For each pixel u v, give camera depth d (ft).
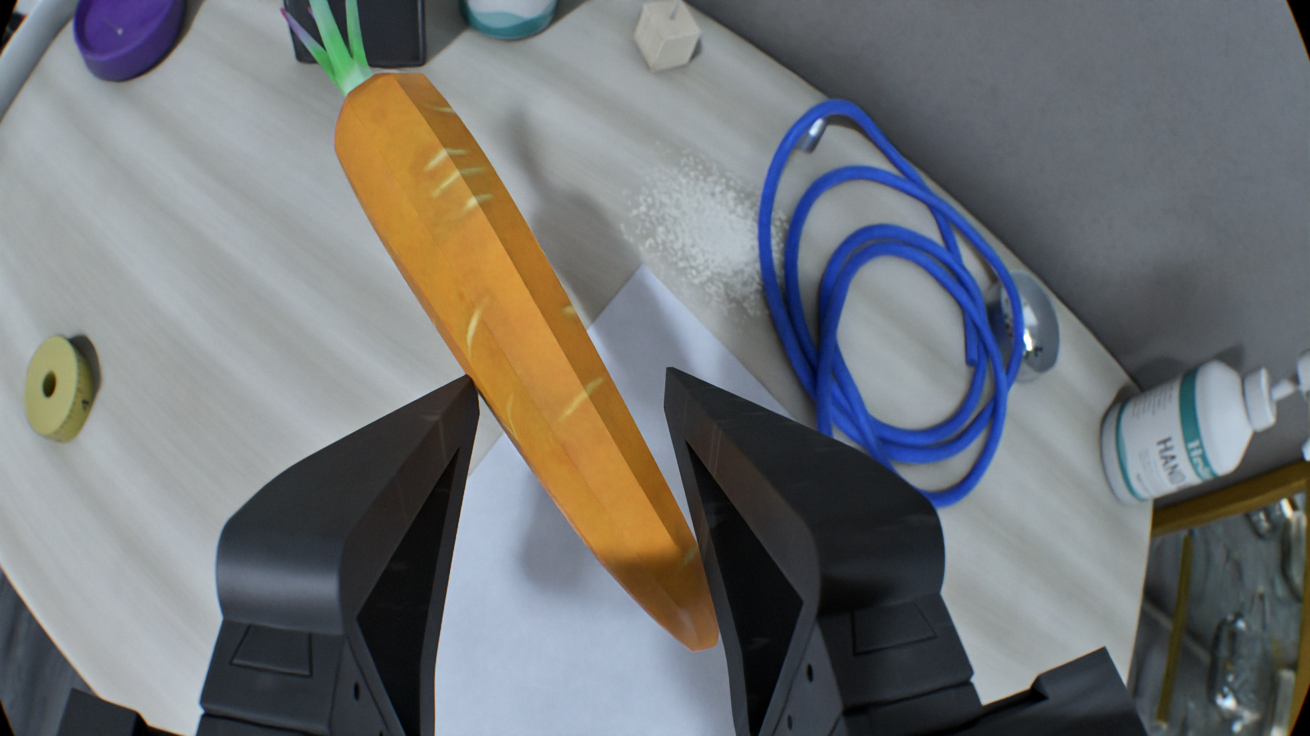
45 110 0.751
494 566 0.817
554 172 0.999
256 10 0.935
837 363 1.002
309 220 0.870
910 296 1.129
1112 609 1.094
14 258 0.677
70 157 0.756
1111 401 1.248
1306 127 0.570
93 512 0.653
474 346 0.417
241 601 0.211
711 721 0.833
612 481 0.413
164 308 0.766
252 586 0.212
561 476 0.415
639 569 0.414
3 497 0.587
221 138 0.858
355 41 0.453
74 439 0.666
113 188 0.776
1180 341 1.127
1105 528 1.142
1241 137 0.700
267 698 0.191
